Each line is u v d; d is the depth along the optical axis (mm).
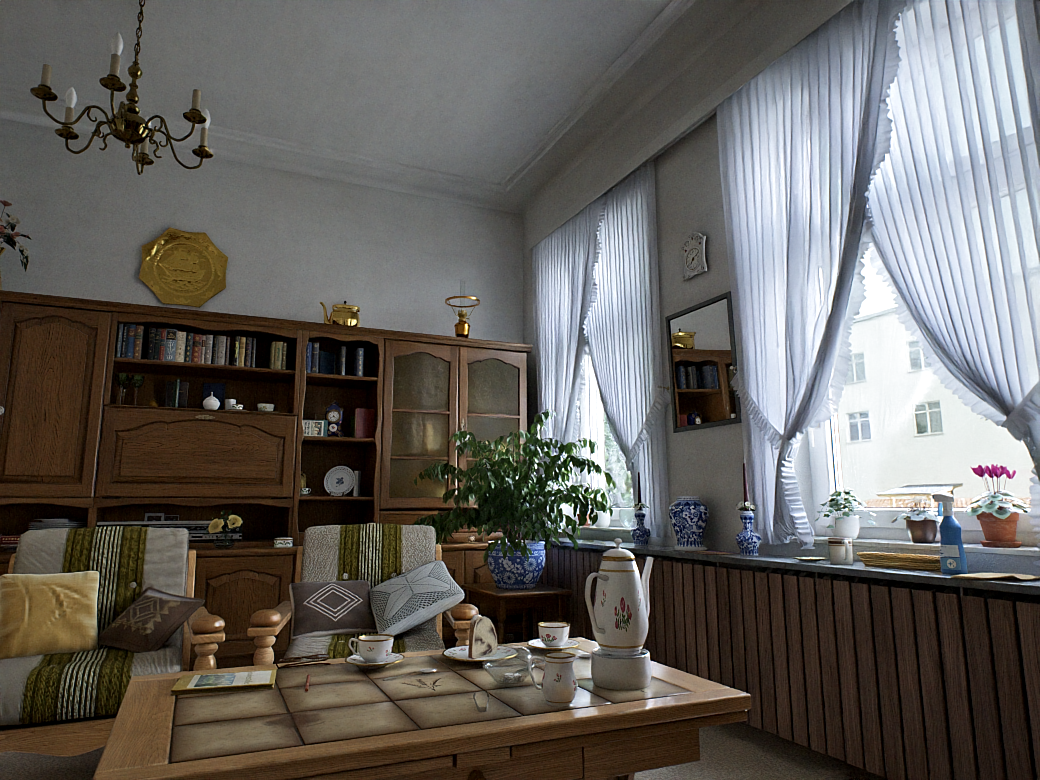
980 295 2295
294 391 4553
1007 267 2235
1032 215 2171
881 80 2676
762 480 3109
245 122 4605
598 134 4752
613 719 1324
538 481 4056
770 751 2758
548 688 1374
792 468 3007
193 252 4798
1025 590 1903
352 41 3805
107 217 4621
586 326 4644
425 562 3201
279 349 4593
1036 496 2117
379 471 4697
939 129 2477
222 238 4900
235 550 4097
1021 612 1919
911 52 2600
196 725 1256
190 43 3820
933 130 2489
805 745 2550
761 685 2764
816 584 2554
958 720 2055
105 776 1017
